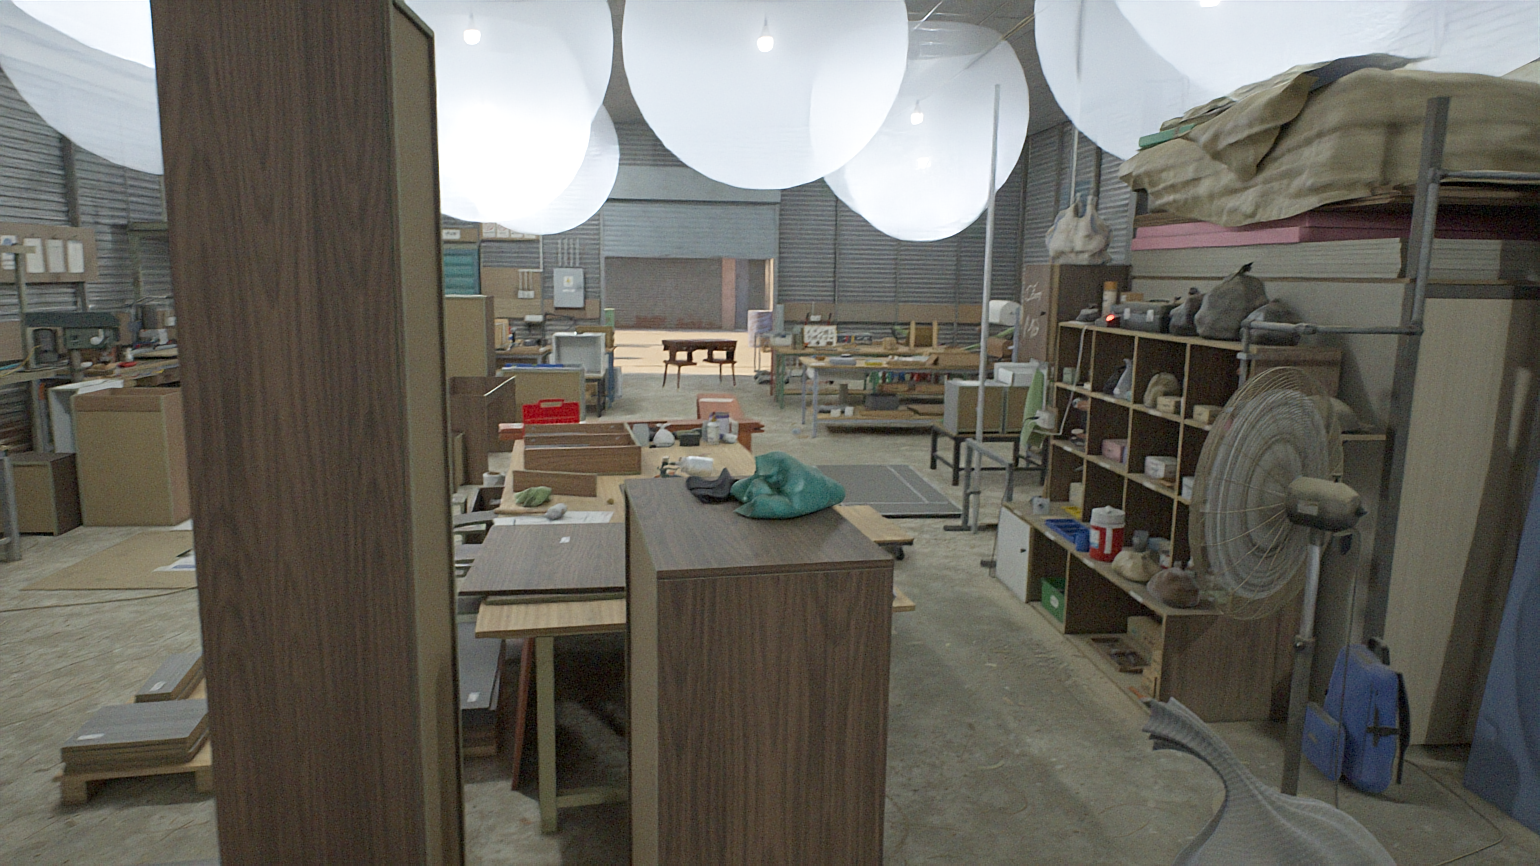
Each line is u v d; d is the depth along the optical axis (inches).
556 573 131.43
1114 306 202.37
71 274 357.29
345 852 82.76
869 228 690.78
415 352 81.28
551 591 125.32
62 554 237.01
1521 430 142.15
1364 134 145.09
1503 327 139.23
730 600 70.56
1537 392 141.41
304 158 73.49
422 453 83.54
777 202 669.12
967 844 122.22
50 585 213.15
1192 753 79.09
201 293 74.34
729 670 71.42
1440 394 139.98
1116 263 555.39
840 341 673.91
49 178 351.21
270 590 78.53
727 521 82.92
